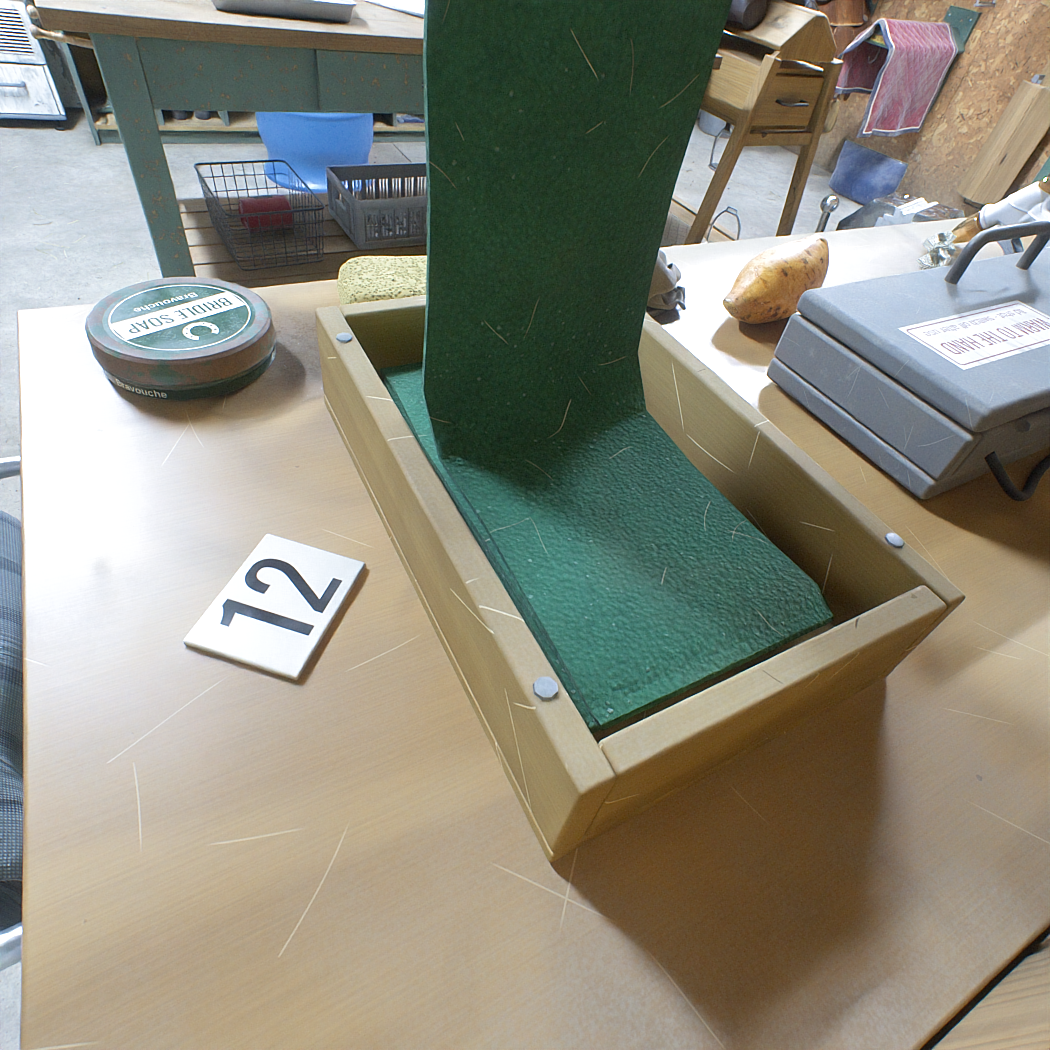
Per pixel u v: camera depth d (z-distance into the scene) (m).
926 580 0.246
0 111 2.613
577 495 0.276
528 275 0.262
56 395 0.338
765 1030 0.190
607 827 0.217
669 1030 0.186
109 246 2.139
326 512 0.307
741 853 0.224
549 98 0.218
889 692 0.280
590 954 0.197
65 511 0.286
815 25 1.762
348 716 0.239
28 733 0.219
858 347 0.377
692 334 0.480
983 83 3.186
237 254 1.744
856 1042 0.191
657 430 0.315
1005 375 0.354
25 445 0.310
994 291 0.439
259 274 1.685
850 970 0.204
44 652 0.240
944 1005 0.201
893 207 1.840
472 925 0.198
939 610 0.236
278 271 1.710
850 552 0.271
